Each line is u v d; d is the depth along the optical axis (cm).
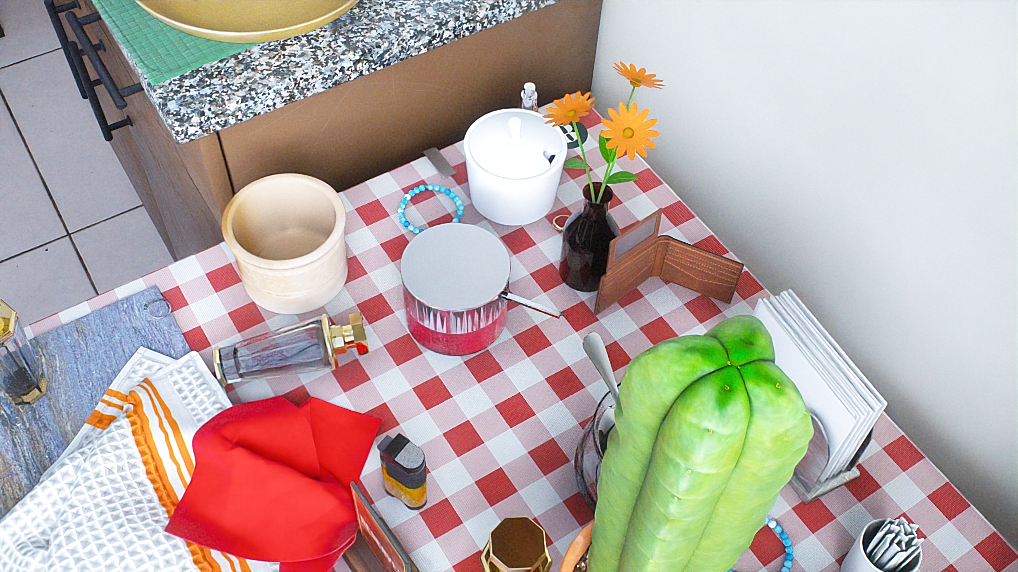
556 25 103.9
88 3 118.9
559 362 86.5
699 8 93.7
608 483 54.1
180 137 85.6
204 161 91.0
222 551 72.2
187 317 87.7
